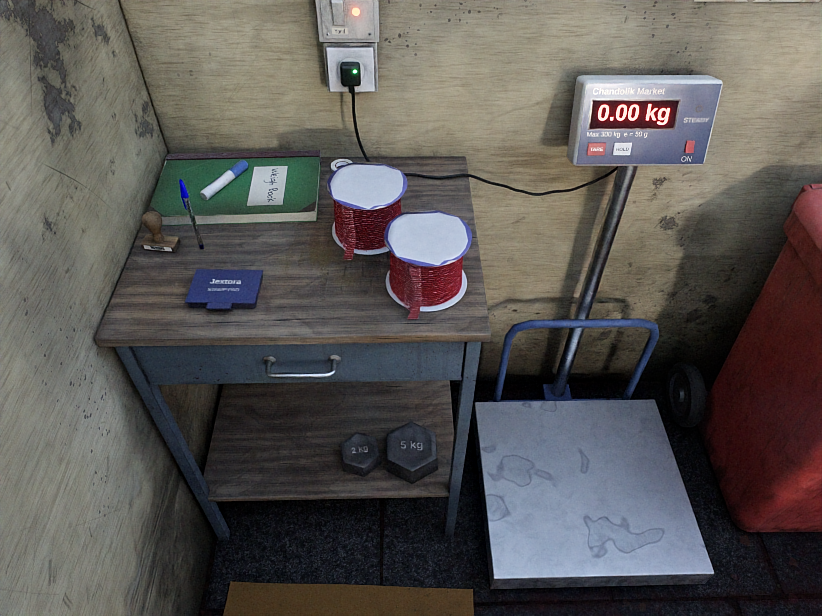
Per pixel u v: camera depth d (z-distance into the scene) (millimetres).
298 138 1293
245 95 1219
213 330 991
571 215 1464
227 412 1595
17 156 793
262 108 1241
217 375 1088
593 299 1549
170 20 1110
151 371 1075
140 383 1099
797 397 1326
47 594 849
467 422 1223
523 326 1562
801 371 1309
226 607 1488
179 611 1354
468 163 1350
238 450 1522
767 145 1338
